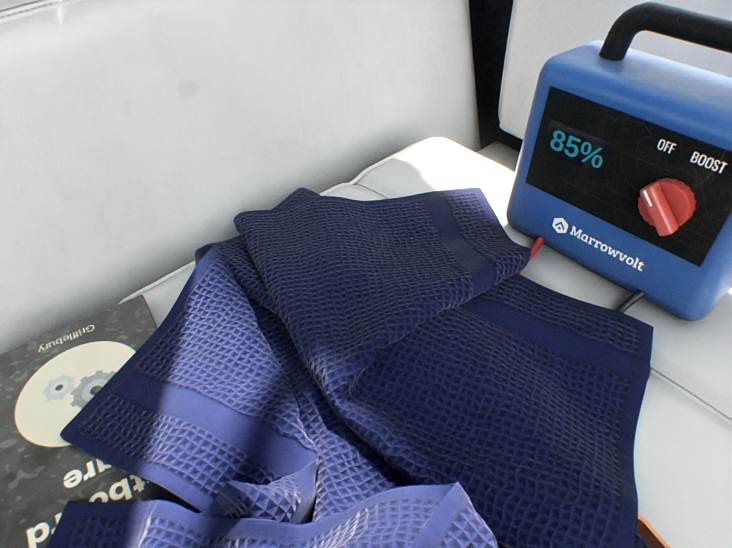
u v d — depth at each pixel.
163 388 0.415
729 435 0.394
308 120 0.639
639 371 0.419
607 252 0.482
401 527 0.290
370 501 0.321
